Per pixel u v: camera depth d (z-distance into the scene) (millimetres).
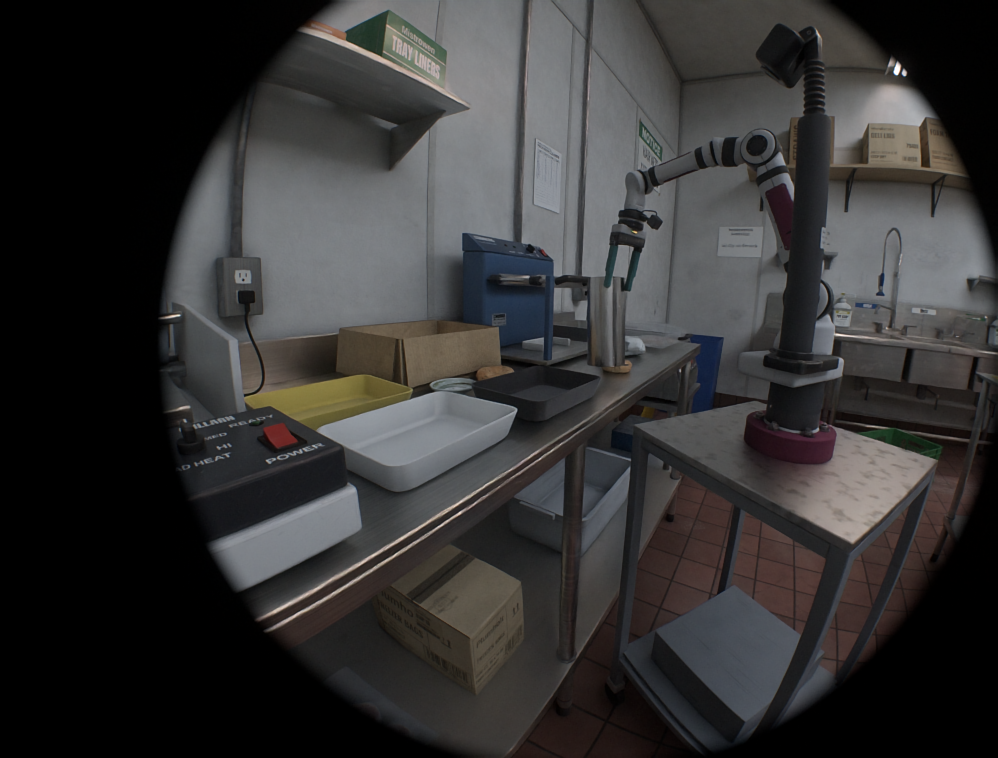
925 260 2689
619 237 853
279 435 291
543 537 1254
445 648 732
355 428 503
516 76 1381
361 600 294
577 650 865
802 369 549
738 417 866
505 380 787
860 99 2731
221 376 366
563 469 1689
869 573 1392
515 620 836
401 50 710
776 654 760
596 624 949
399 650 813
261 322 749
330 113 808
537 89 1509
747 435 712
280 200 748
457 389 737
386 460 470
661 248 3375
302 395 624
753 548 1609
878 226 2833
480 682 730
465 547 1227
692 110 3421
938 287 2663
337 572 277
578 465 744
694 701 724
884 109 2650
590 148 1982
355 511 307
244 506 228
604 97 2055
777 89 3040
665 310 3751
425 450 508
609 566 1178
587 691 955
